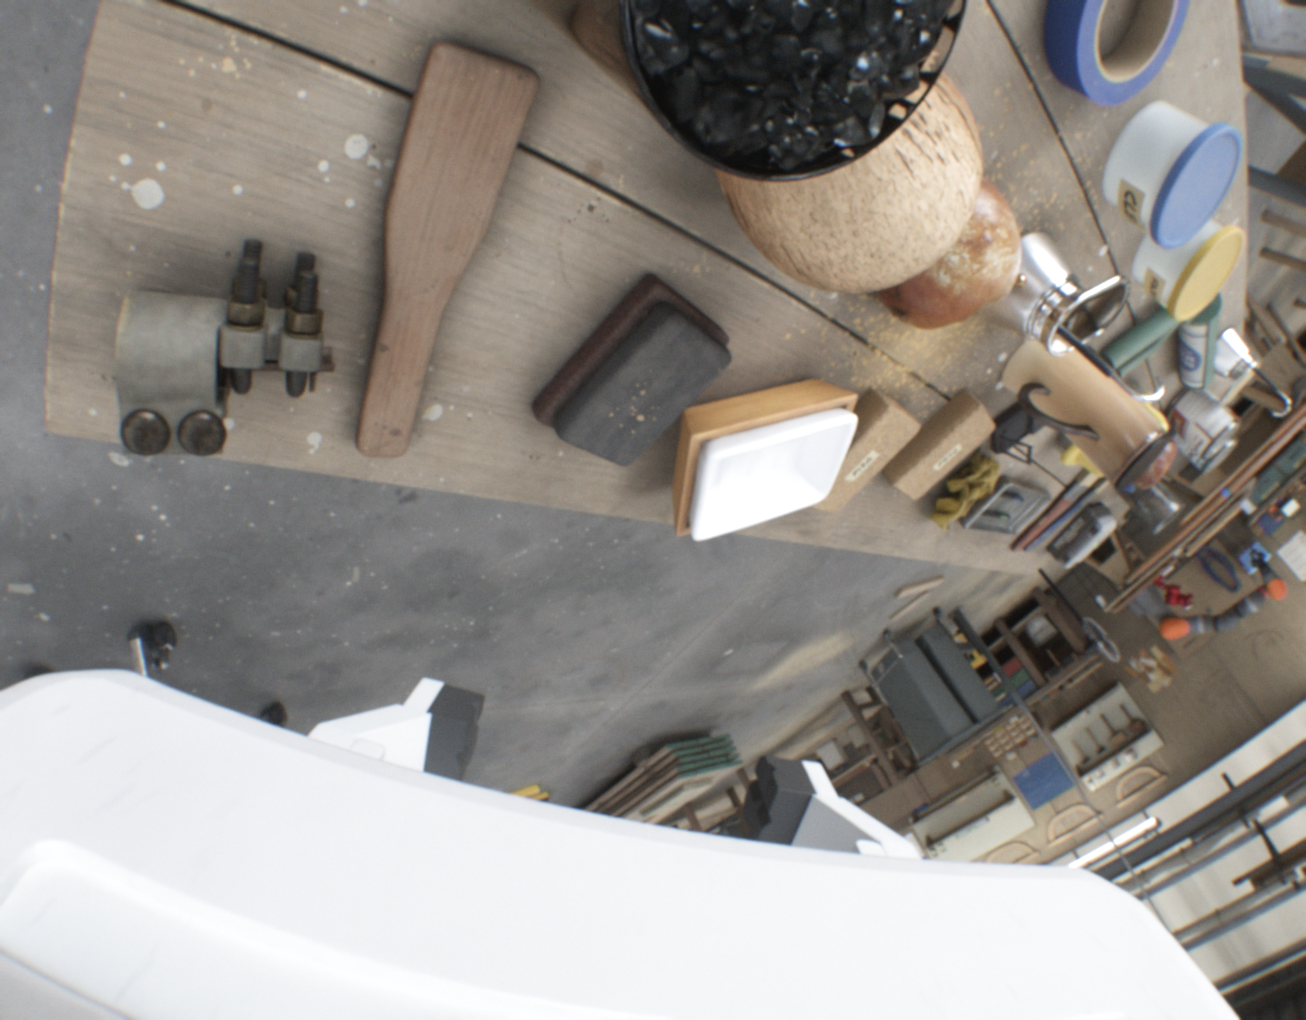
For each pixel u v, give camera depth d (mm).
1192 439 816
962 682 3920
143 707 77
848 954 71
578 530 1853
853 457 481
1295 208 2243
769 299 357
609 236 285
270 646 1652
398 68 191
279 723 1835
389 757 112
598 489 426
